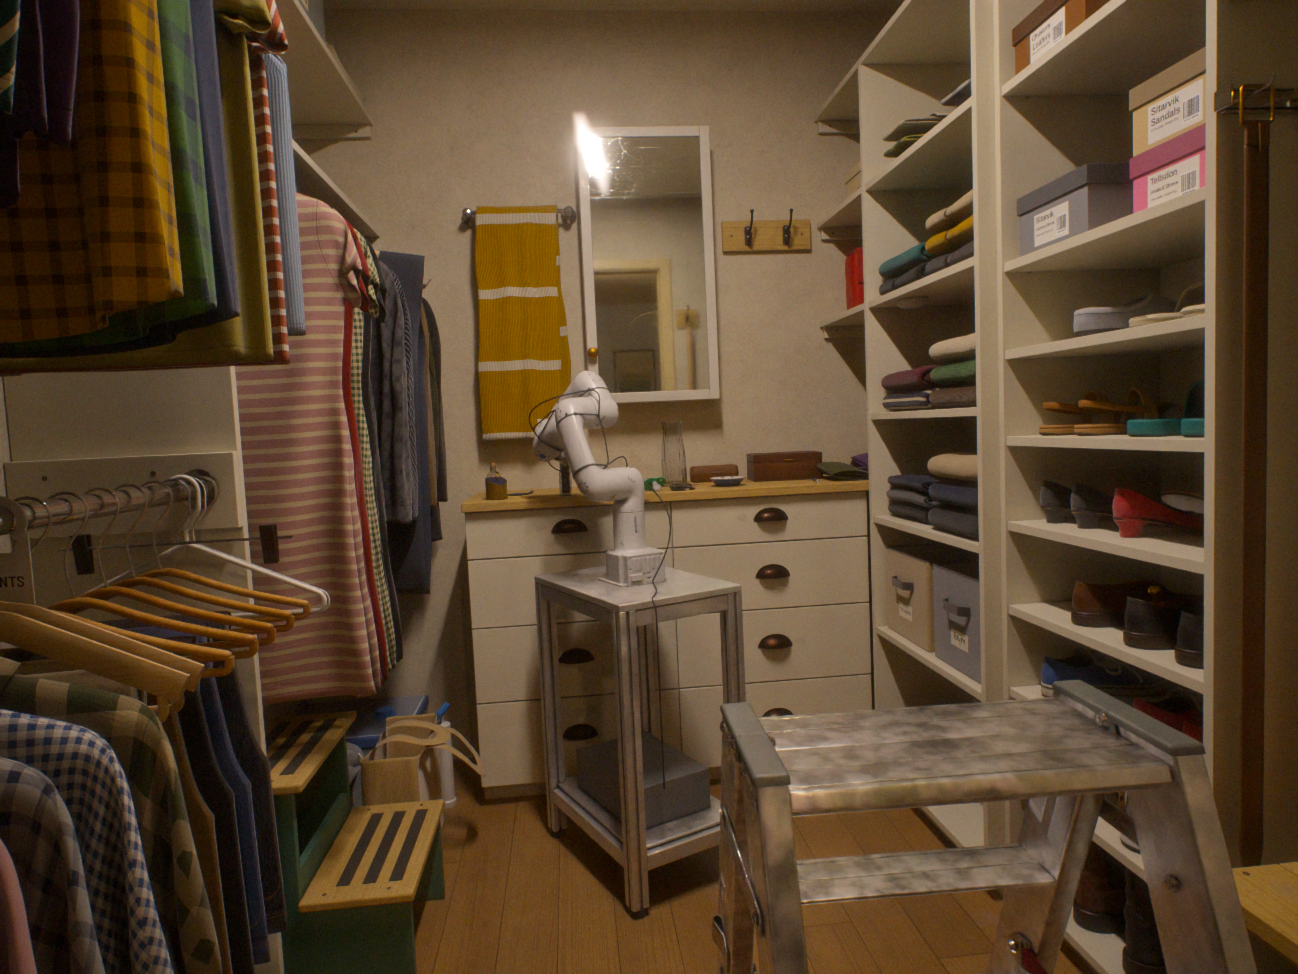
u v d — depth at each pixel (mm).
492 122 2620
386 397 1931
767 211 2729
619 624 1751
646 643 2297
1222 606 1175
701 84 2678
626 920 1803
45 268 842
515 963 1674
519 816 2314
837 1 2641
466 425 2676
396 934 1557
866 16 2718
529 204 2649
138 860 686
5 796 599
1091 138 1688
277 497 1531
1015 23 1656
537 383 2600
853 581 2429
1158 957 1416
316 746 1686
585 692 2370
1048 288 1701
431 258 2629
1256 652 1141
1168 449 1251
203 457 1363
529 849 2129
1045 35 1530
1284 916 974
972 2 1671
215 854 1034
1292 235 1147
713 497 2347
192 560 1391
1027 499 1728
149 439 1370
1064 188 1498
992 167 1691
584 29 2629
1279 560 1179
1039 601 1746
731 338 2745
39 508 932
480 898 1914
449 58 2593
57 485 1343
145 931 683
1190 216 1256
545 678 2142
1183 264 1659
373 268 1675
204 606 1398
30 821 604
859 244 2768
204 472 1362
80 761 677
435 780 2221
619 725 1787
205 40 967
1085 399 1679
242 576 1401
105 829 686
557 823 2175
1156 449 1277
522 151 2635
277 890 1258
